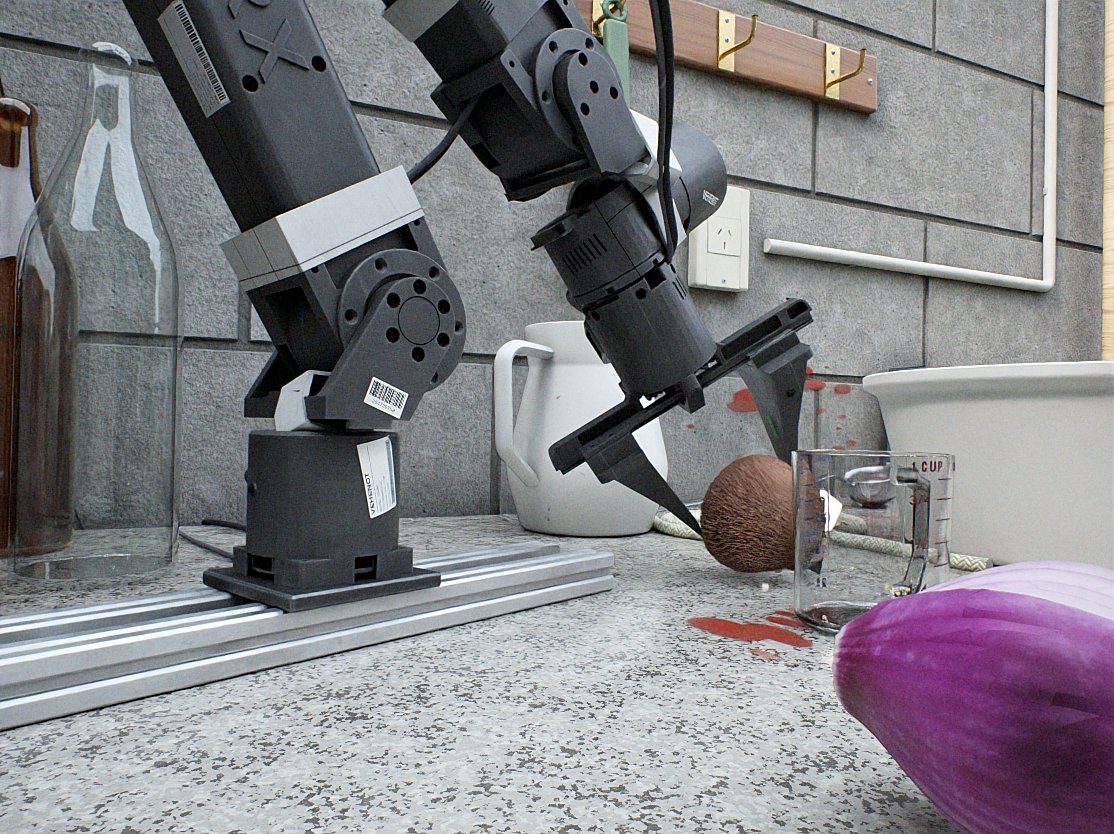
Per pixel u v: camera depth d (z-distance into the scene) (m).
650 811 0.189
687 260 0.895
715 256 0.892
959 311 1.098
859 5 1.015
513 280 0.799
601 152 0.393
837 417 0.995
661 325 0.431
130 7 0.304
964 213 1.103
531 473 0.632
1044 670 0.141
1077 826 0.138
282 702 0.257
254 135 0.296
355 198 0.318
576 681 0.283
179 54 0.297
